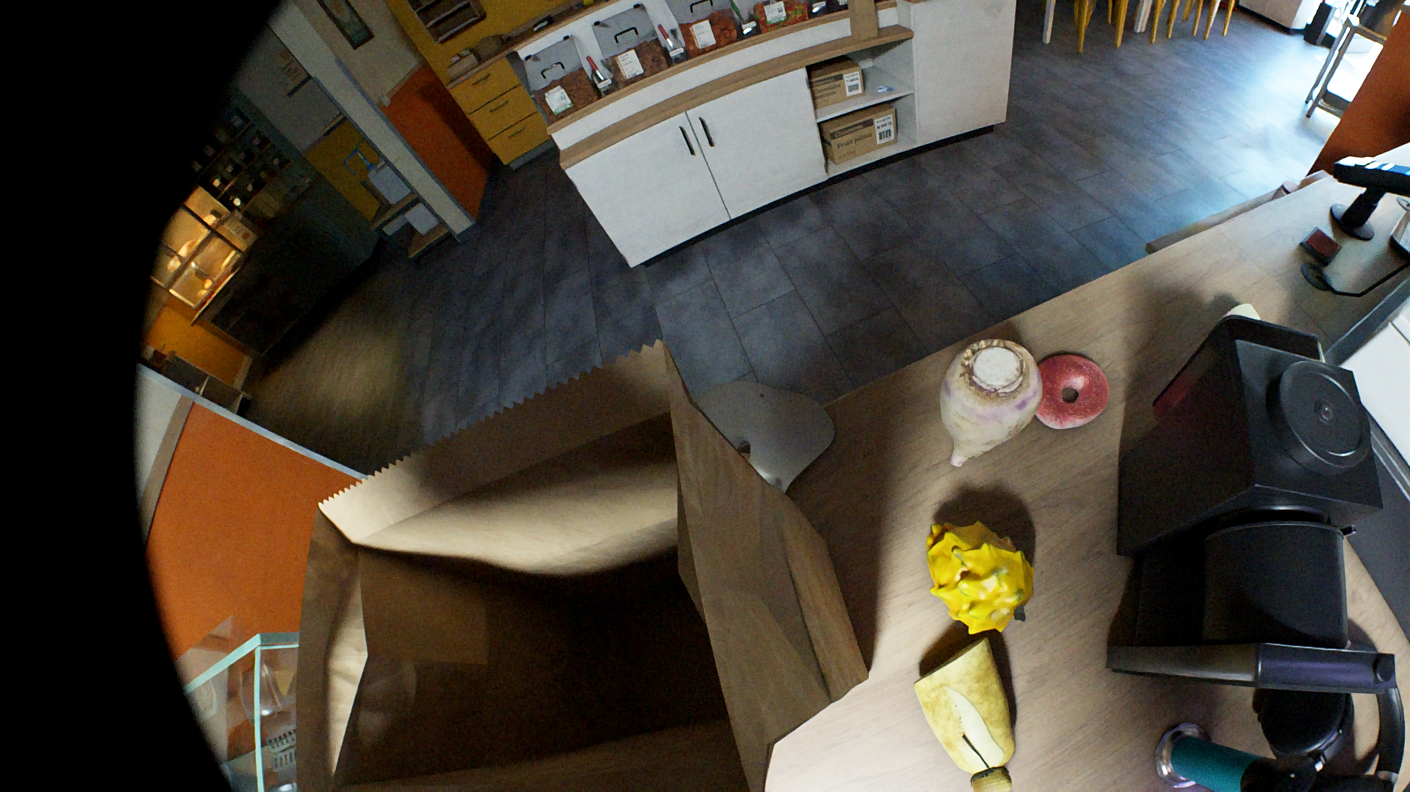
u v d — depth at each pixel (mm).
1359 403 200
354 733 134
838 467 488
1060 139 2169
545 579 315
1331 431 198
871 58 1960
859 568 438
